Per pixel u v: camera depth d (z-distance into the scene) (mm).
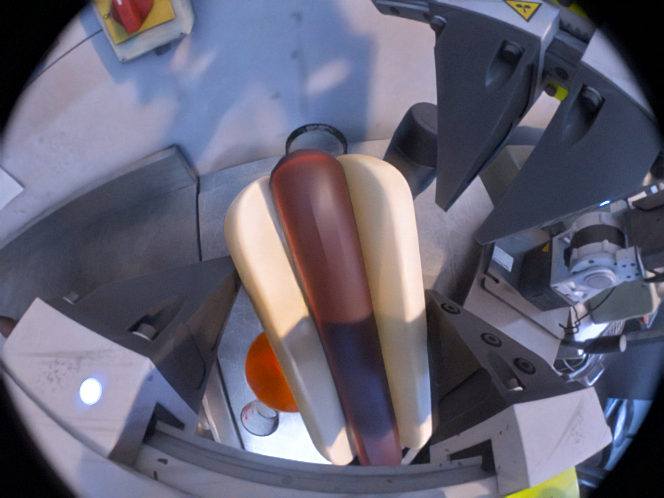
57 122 197
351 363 87
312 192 64
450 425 59
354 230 75
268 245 73
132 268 398
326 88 368
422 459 283
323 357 94
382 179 64
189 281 68
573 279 213
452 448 53
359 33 272
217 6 181
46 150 220
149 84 244
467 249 394
